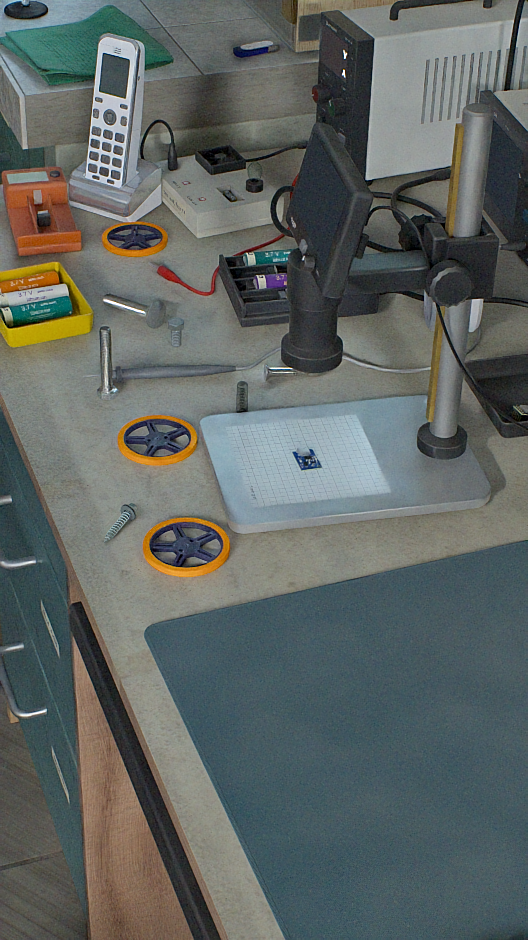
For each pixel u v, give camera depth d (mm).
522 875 955
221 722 1052
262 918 927
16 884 1882
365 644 1117
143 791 1147
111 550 1197
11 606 1869
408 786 1010
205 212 1582
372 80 1631
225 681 1084
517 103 1598
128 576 1173
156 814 1127
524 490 1271
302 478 1255
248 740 1040
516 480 1282
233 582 1171
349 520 1224
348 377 1399
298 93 1816
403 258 1186
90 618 1153
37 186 1613
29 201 1604
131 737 1186
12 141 1881
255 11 1925
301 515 1216
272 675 1089
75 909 1855
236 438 1297
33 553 1629
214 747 1034
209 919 1054
